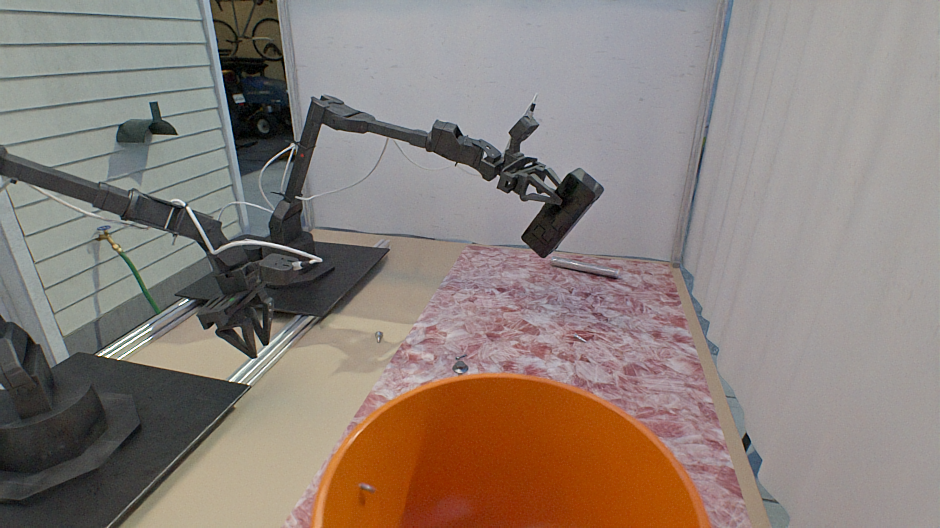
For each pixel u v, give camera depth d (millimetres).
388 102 1402
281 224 1140
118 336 2310
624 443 398
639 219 1352
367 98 1406
